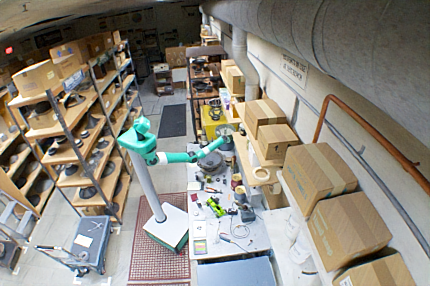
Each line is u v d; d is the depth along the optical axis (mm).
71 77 1786
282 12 438
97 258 2021
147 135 1625
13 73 2459
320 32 309
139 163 1805
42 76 1465
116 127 3087
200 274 1357
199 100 3791
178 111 5318
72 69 1940
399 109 197
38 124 1723
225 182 2043
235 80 1557
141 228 2684
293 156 700
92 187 2550
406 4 151
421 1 134
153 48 7783
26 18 1335
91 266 1877
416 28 140
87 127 2375
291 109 1107
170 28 7364
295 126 1084
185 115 5122
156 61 7826
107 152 2592
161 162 1707
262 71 1507
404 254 398
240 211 1745
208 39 3421
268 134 980
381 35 186
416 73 150
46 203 3024
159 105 5696
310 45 350
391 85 193
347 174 608
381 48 191
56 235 2541
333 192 590
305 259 765
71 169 2277
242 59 1318
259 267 1369
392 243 449
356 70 253
